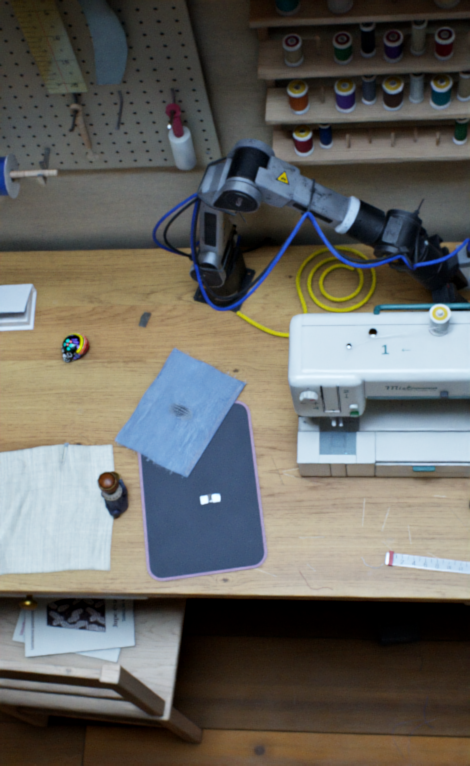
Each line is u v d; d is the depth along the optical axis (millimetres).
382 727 2454
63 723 2539
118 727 2520
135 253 2118
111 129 1786
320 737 2461
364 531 1853
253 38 1603
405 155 1732
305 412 1746
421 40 1519
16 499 1946
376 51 1557
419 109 1637
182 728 2261
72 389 2020
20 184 1976
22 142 1829
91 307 2083
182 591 1849
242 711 2502
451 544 1827
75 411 2002
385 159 1738
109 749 2503
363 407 1735
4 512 1939
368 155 1740
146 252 2116
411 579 1812
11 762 2517
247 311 2041
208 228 1814
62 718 2543
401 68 1542
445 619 2530
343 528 1859
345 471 1864
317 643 2542
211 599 2611
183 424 1961
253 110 1754
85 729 2529
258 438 1940
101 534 1902
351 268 2042
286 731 2481
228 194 1660
